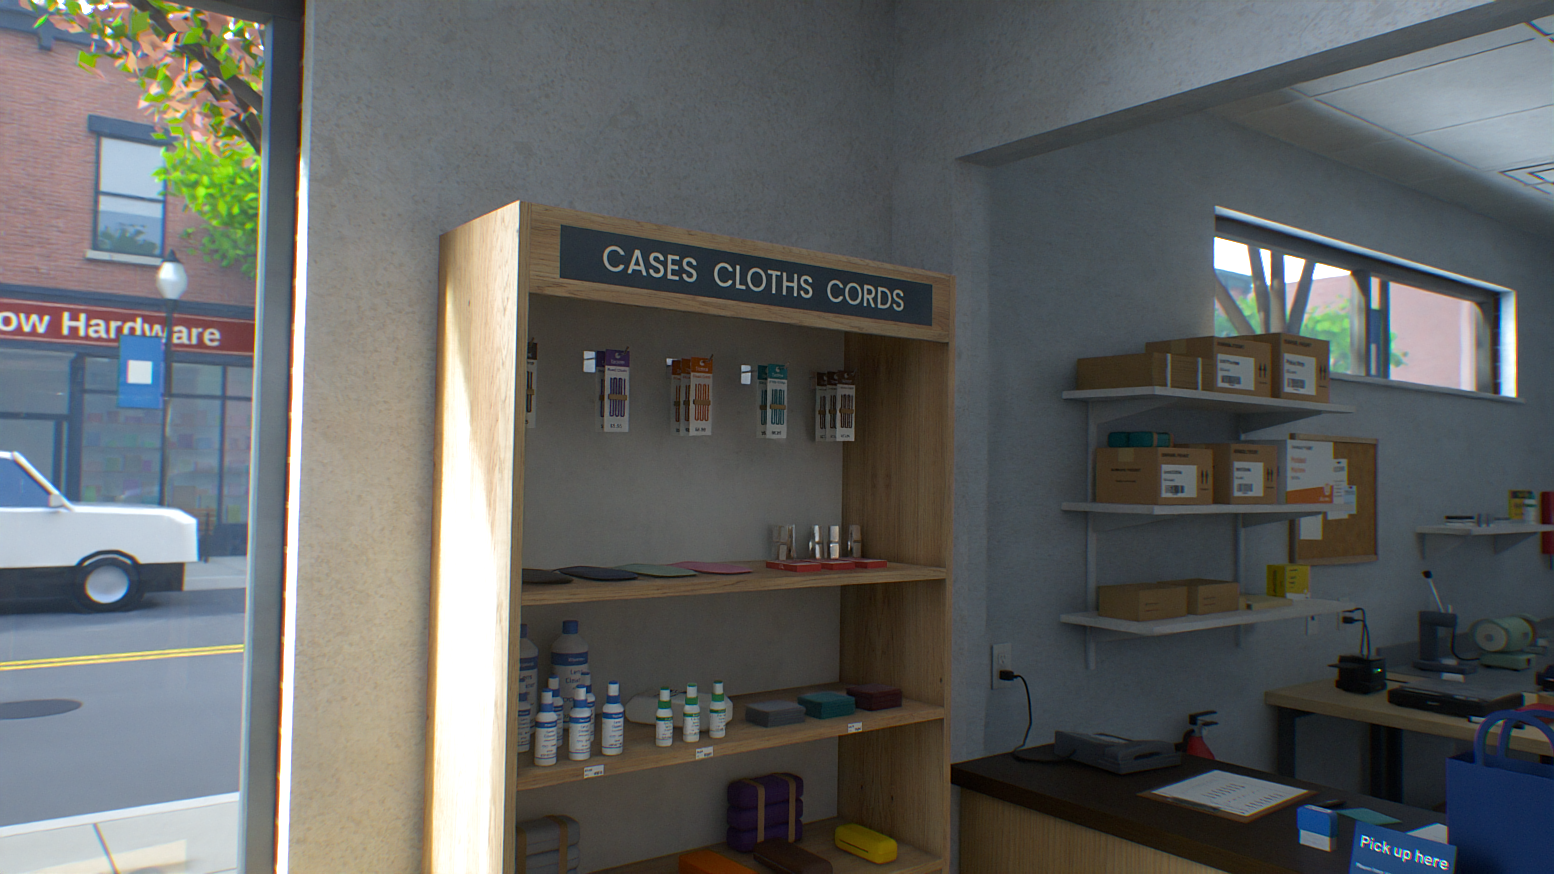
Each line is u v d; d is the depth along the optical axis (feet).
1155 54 6.855
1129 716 10.450
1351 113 11.405
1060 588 9.869
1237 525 11.606
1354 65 6.222
